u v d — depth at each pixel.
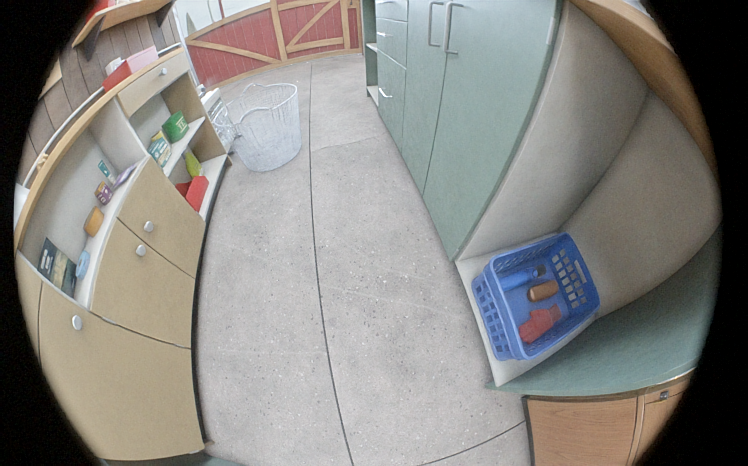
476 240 0.616
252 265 0.868
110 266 0.305
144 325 0.388
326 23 2.265
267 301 0.781
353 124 1.431
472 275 0.698
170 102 0.757
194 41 1.725
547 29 0.142
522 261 0.668
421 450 0.460
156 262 0.520
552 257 0.665
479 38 0.291
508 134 0.334
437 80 0.521
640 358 0.102
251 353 0.664
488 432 0.462
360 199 1.040
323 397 0.587
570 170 0.406
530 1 0.130
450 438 0.475
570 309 0.562
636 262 0.341
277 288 0.811
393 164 1.171
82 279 0.221
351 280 0.823
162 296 0.513
